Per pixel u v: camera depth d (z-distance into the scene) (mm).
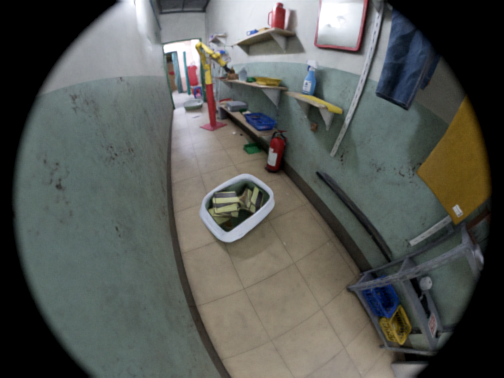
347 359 414
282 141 1204
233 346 544
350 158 719
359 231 800
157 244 591
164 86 1942
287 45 656
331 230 1072
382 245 629
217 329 608
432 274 282
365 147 595
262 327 632
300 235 1041
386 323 420
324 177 990
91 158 238
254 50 988
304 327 621
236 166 1523
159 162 1051
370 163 600
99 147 278
